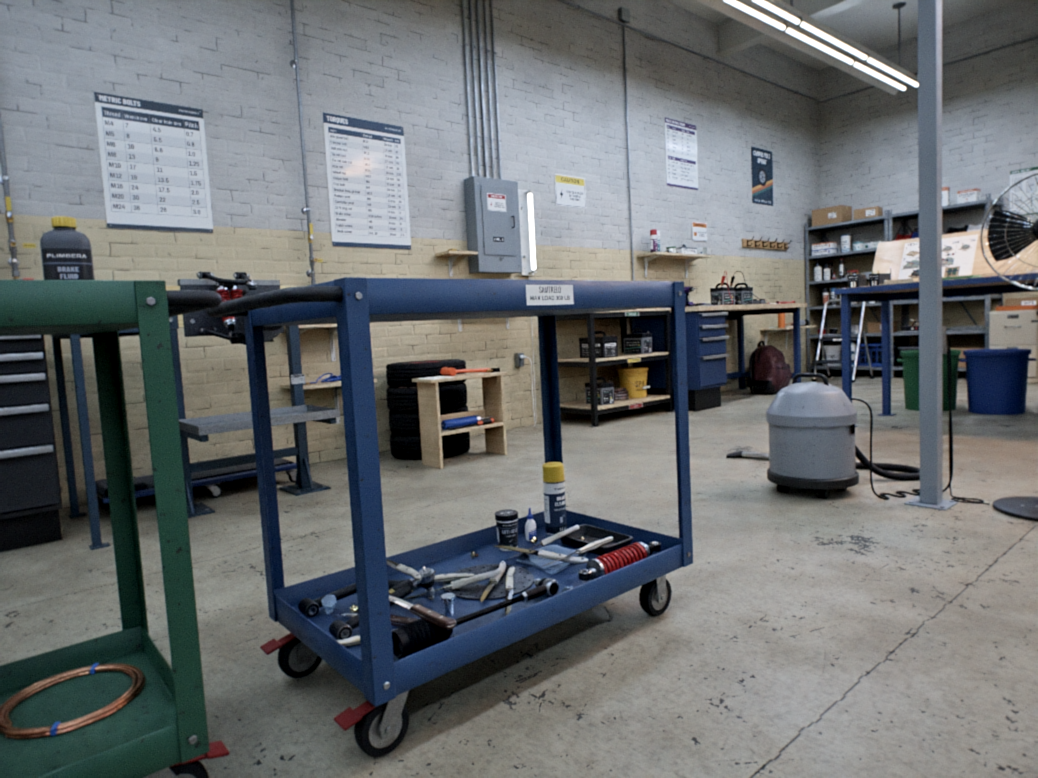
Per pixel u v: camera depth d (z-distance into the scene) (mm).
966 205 6542
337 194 4033
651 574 1561
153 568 2230
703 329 5324
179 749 972
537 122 5072
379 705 1153
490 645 1251
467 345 4700
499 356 4891
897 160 7390
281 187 3815
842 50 5697
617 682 1363
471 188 4578
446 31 4516
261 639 1650
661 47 6017
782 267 7527
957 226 7007
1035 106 6419
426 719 1268
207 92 3545
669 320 5383
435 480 3348
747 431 4304
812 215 7768
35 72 3064
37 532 2581
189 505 2890
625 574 1500
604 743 1166
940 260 2404
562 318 5009
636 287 1498
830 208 7595
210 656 1574
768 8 4730
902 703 1237
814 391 2627
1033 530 2140
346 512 2820
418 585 1583
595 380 4833
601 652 1492
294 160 3860
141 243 3362
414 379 3703
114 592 2027
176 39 3441
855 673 1349
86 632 1747
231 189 3638
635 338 5282
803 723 1193
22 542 2551
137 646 1322
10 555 2463
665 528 2366
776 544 2138
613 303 1449
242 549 2386
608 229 5623
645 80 5885
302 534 2532
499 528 1797
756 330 7202
